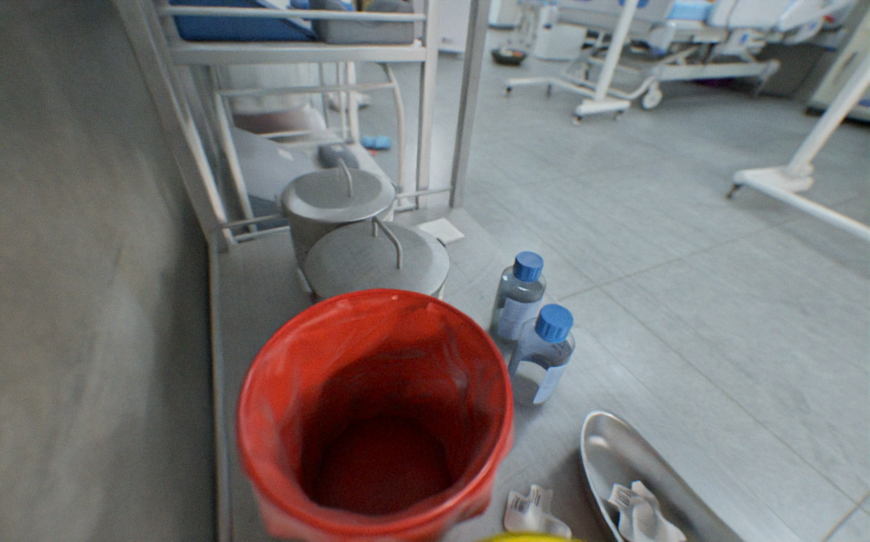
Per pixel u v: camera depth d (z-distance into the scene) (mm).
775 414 751
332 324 310
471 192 1429
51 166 354
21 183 302
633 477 385
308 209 507
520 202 1391
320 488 357
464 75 649
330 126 1900
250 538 326
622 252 1174
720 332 924
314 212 503
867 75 1246
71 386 300
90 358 337
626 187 1558
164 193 743
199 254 933
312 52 600
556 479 381
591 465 394
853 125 2628
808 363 864
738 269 1143
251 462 203
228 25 578
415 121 2053
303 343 296
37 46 385
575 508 362
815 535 585
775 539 352
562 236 1225
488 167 1626
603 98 2221
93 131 472
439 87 2694
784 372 838
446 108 2289
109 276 415
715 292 1047
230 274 593
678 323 939
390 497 355
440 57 3643
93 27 572
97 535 286
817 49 2995
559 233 1238
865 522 605
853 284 1122
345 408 376
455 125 2045
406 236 466
